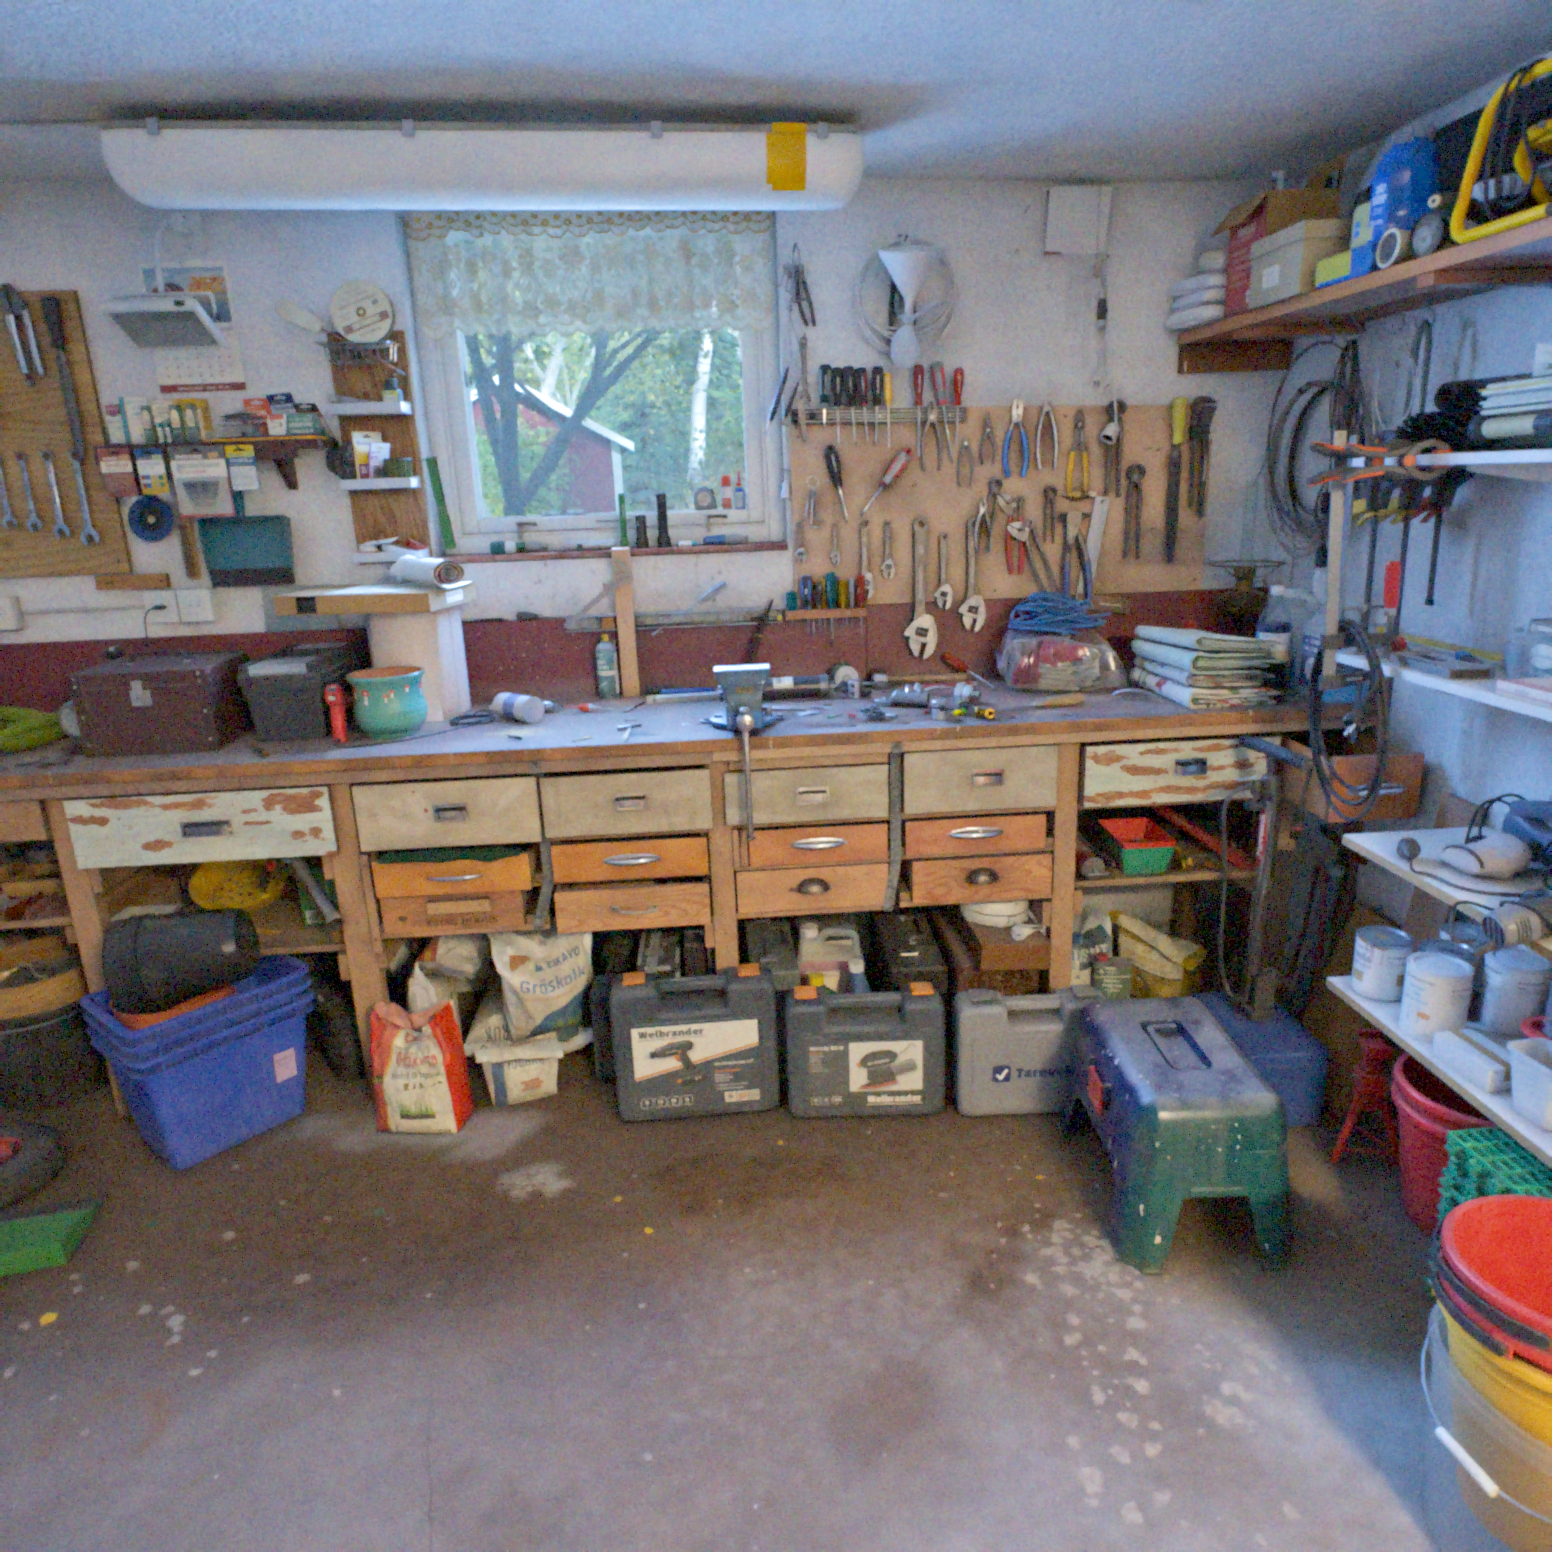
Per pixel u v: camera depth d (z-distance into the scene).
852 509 2.822
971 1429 1.637
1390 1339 1.774
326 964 2.860
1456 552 2.208
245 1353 1.836
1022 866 2.524
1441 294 2.088
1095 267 2.672
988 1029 2.362
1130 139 2.339
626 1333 1.848
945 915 2.882
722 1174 2.263
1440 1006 1.934
